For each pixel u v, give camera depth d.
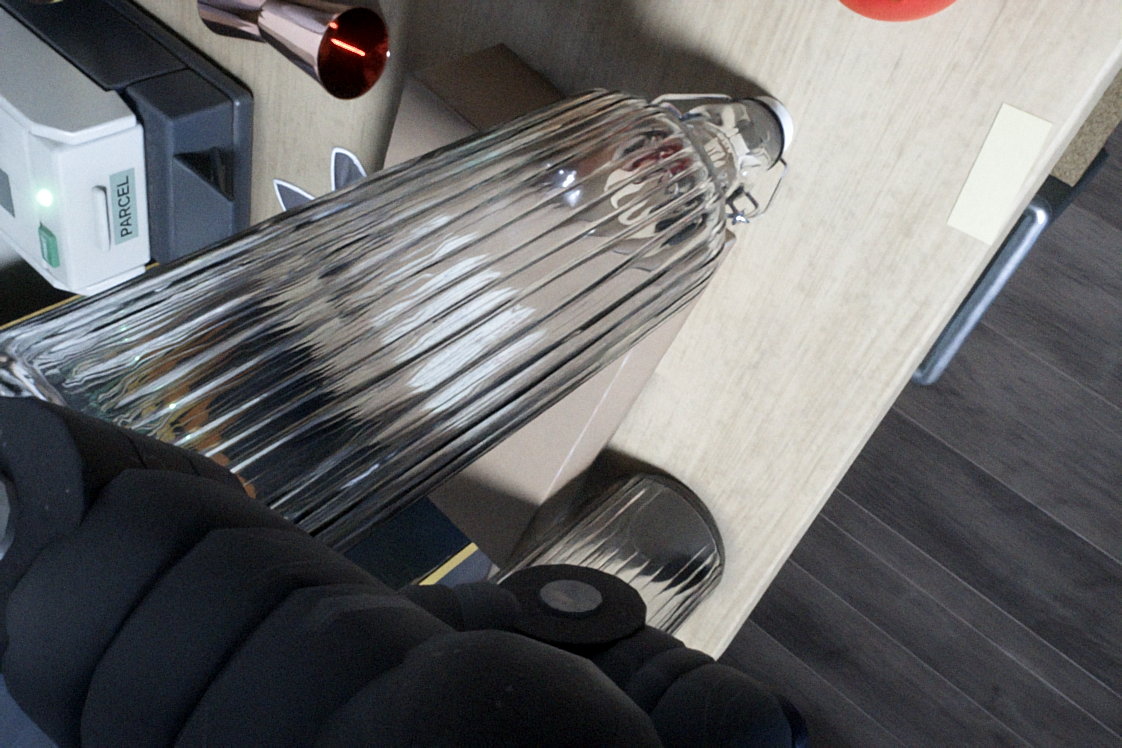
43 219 0.602
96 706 0.054
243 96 0.621
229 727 0.051
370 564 0.682
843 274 0.428
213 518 0.059
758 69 0.411
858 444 0.465
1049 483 1.369
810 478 0.488
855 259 0.421
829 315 0.441
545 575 0.099
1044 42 0.341
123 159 0.593
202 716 0.051
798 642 1.813
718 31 0.414
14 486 0.061
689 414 0.520
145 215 0.632
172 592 0.055
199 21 0.636
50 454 0.061
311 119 0.609
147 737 0.052
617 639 0.090
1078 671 1.472
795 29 0.393
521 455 0.520
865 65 0.382
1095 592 1.398
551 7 0.462
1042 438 1.347
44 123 0.557
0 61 0.587
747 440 0.503
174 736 0.052
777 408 0.482
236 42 0.622
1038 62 0.344
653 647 0.090
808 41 0.392
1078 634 1.444
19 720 0.715
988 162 0.369
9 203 0.622
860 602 1.678
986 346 1.339
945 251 0.395
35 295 0.893
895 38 0.371
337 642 0.052
